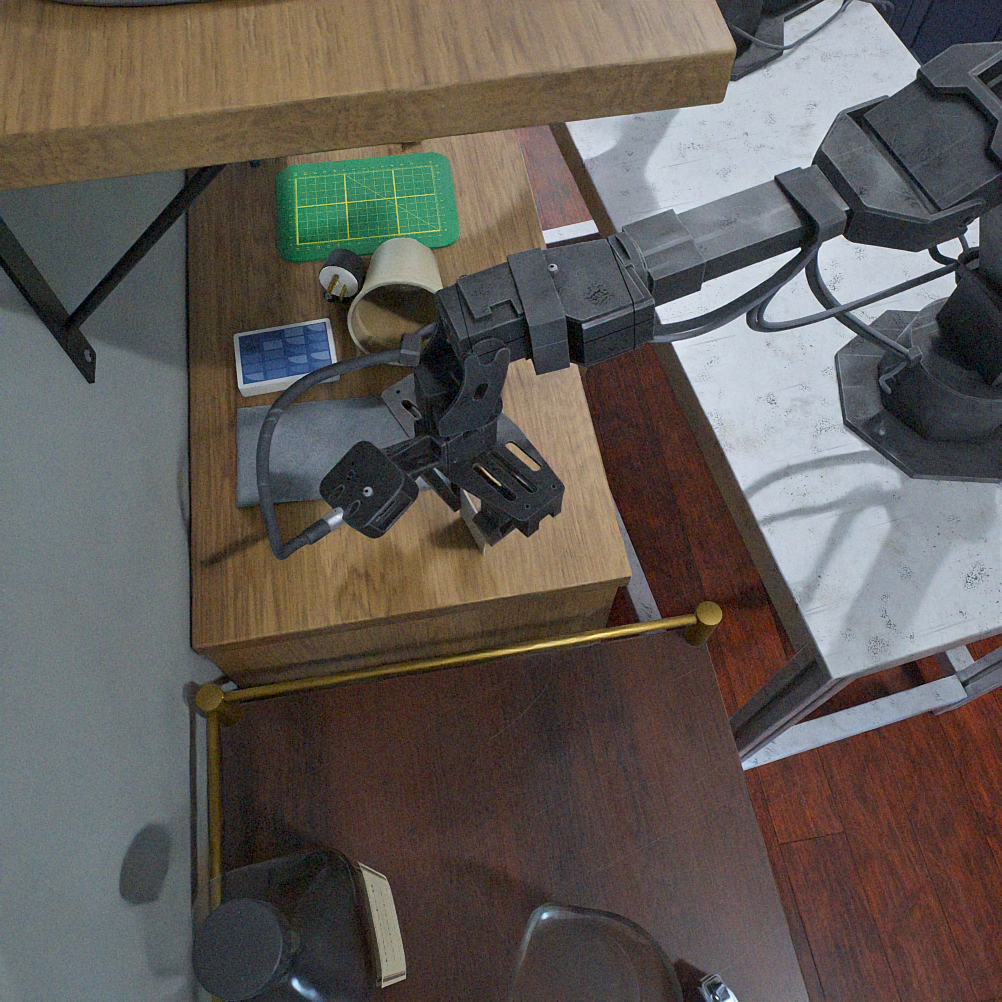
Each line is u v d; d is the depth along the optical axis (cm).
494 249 84.1
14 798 38.3
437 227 85.0
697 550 156.8
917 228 50.3
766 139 105.4
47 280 50.6
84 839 44.3
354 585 68.1
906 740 141.3
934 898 130.6
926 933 128.4
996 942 127.8
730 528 158.8
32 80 27.9
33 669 41.8
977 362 79.3
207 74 28.0
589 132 106.0
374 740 62.7
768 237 50.6
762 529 81.4
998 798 137.1
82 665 47.2
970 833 134.7
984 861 132.9
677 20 29.2
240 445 73.6
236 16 29.3
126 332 63.2
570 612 75.5
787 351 90.8
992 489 83.3
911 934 128.3
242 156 28.9
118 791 49.4
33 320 47.8
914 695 130.6
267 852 59.2
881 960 126.8
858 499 82.8
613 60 28.3
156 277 73.2
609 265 49.4
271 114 27.7
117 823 48.6
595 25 29.1
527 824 60.0
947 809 136.4
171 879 55.4
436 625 72.5
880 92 109.2
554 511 57.8
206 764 66.2
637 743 62.5
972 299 77.4
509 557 69.2
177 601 65.3
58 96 27.5
